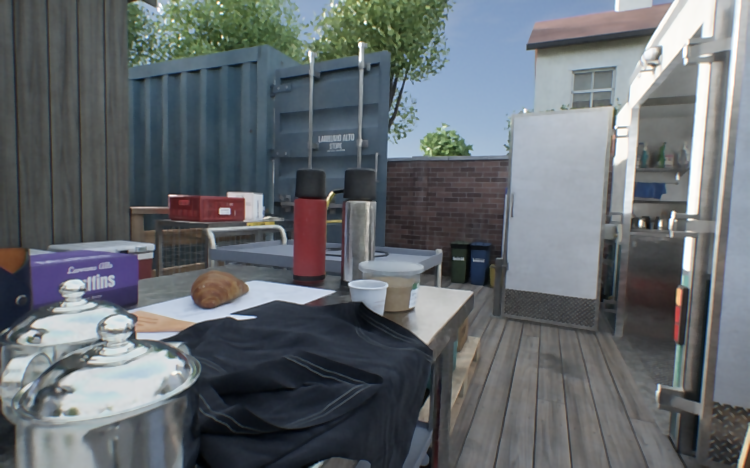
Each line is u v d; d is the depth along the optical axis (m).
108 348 0.219
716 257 1.524
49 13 2.047
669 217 3.611
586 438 1.780
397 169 6.116
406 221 6.097
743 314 1.493
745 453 1.274
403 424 0.417
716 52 1.539
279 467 0.264
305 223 0.887
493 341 3.046
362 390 0.354
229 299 0.687
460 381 2.005
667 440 1.784
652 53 2.358
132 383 0.203
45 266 0.545
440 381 0.831
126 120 2.446
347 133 3.281
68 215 2.178
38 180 2.042
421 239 5.966
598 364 2.650
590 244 3.292
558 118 3.368
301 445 0.290
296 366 0.385
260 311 0.640
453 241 5.814
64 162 2.146
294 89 3.520
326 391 0.351
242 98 3.757
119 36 2.380
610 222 3.275
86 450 0.187
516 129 3.537
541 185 3.456
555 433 1.813
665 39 2.282
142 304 0.672
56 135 2.105
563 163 3.364
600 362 2.687
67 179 2.164
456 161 5.740
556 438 1.774
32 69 1.993
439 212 5.879
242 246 1.550
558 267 3.418
